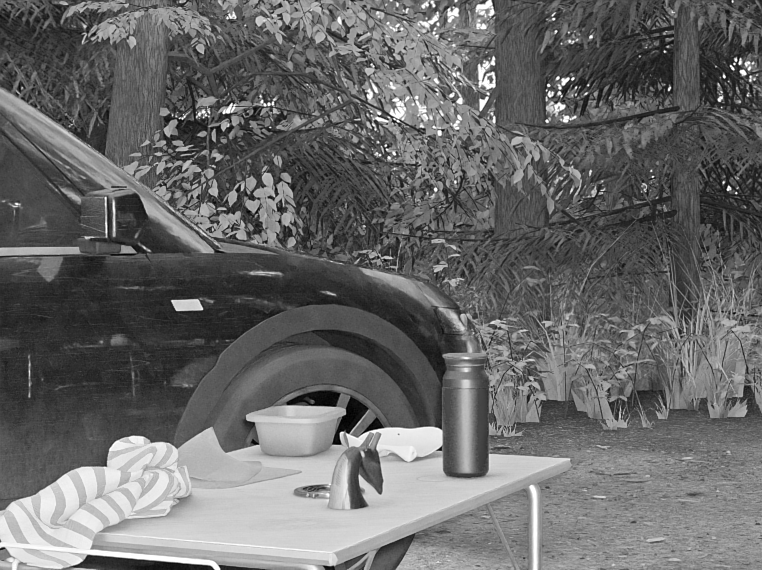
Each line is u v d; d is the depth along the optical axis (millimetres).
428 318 5259
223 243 5250
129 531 2493
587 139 10159
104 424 4615
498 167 10496
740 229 11127
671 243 10862
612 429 9086
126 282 4668
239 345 4823
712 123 10301
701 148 11527
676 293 10212
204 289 4789
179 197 9993
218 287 4815
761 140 10241
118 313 4636
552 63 12011
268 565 2435
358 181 12202
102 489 2549
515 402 9324
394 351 5130
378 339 5094
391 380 5142
